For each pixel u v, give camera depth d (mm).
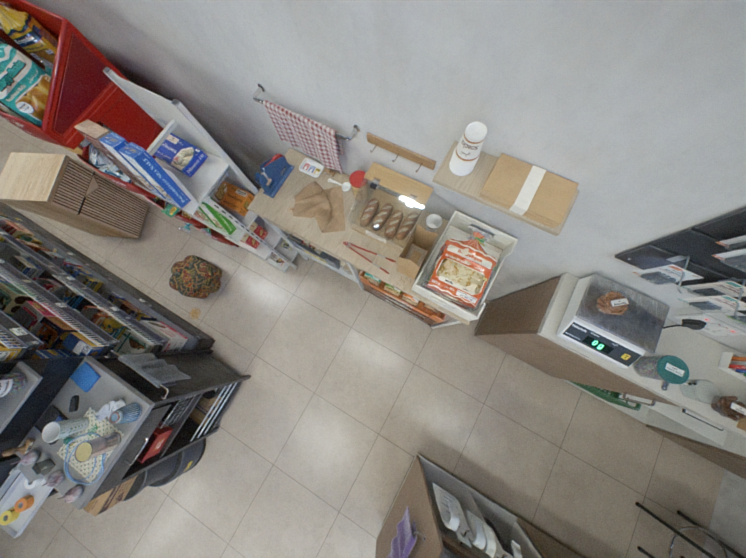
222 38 869
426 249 1128
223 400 1804
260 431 1837
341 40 659
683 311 897
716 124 447
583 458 1680
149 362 1281
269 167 1153
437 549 933
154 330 1687
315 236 1191
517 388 1797
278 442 1814
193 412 1792
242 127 1394
